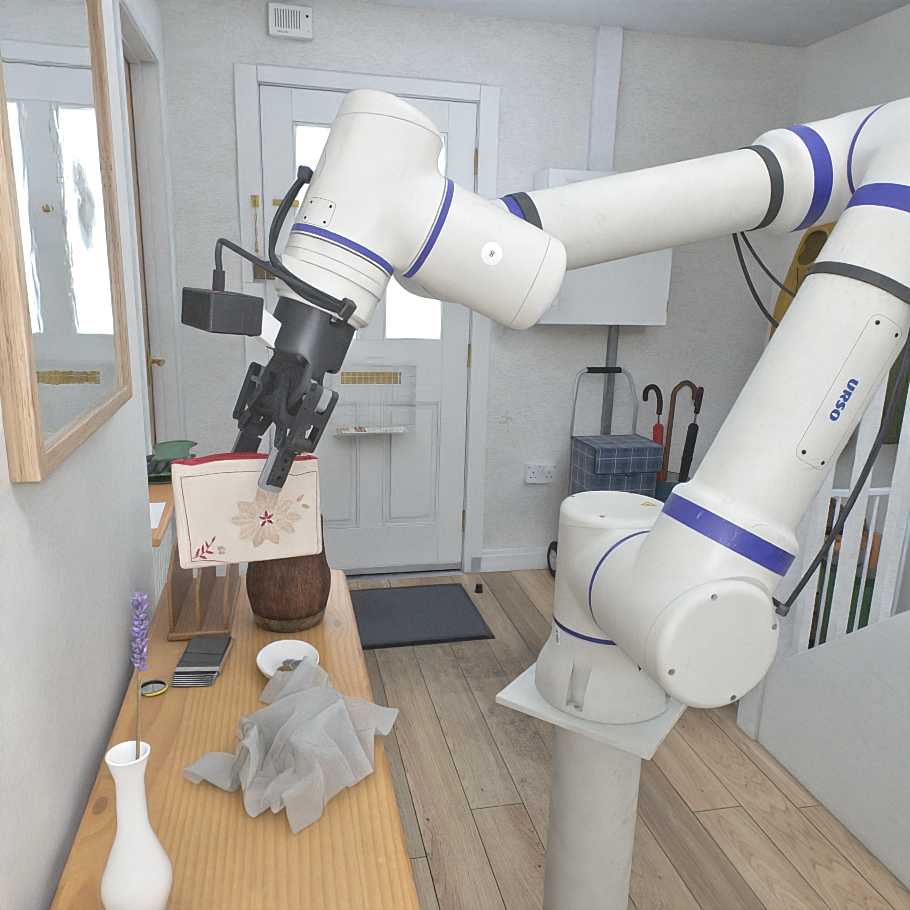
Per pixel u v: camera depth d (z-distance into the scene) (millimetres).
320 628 1211
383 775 866
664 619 846
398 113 674
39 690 734
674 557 883
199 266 3008
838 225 899
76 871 721
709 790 2110
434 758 2207
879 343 850
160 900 651
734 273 3515
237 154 2930
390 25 2953
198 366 3097
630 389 3540
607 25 3092
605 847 1143
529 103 3135
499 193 3195
